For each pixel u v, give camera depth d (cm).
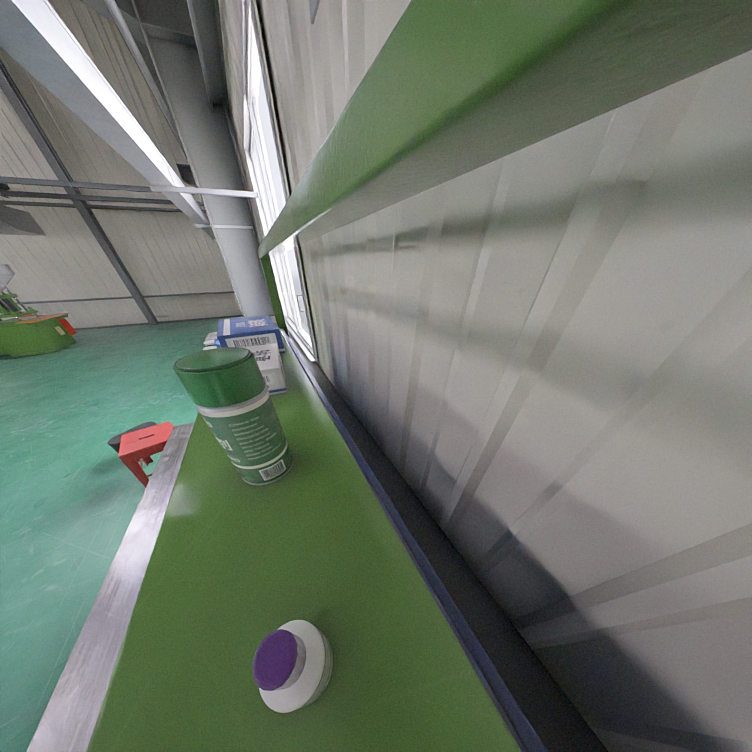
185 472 30.7
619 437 22.9
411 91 7.3
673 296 17.7
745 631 19.2
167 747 13.0
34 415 259.6
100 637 54.3
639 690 28.2
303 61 60.8
